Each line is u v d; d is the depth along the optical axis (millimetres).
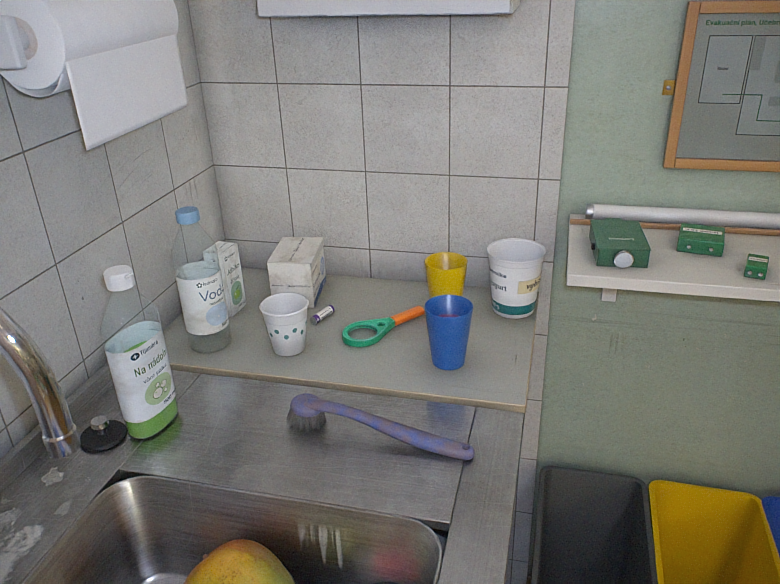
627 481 1330
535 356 1287
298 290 1164
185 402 945
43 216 860
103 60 760
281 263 1143
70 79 712
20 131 812
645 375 1258
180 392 967
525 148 1113
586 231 1080
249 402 940
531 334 1075
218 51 1165
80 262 934
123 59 794
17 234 821
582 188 1128
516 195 1153
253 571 723
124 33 784
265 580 721
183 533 841
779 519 1282
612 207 1104
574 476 1355
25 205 829
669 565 1393
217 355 1051
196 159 1208
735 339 1184
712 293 909
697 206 1097
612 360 1261
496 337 1070
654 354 1234
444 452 820
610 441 1343
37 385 512
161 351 864
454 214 1196
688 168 1060
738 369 1208
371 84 1126
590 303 1219
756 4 940
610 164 1100
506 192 1155
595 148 1094
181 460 838
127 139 1012
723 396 1239
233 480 804
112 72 777
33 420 872
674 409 1276
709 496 1298
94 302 970
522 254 1144
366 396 943
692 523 1335
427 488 782
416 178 1183
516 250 1145
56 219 883
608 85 1046
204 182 1242
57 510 770
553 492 1385
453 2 898
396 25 1074
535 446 1384
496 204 1169
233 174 1266
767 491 1308
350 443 856
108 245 990
